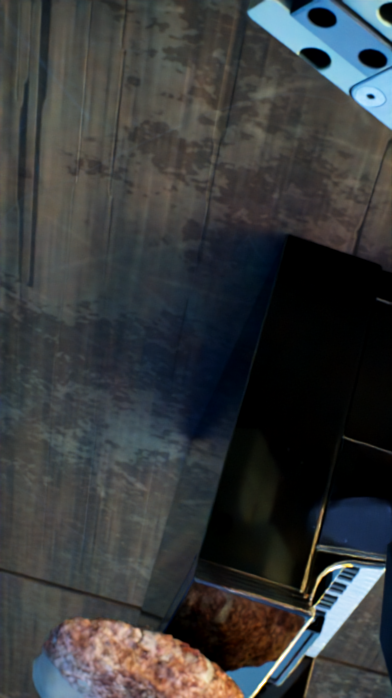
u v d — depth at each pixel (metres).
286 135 0.409
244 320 0.479
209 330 0.487
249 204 0.435
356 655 0.648
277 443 0.413
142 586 0.642
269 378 0.420
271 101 0.400
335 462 0.414
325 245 0.441
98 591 0.656
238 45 0.387
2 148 0.440
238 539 0.400
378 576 0.455
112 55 0.400
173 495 0.575
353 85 0.316
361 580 0.460
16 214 0.463
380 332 0.434
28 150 0.438
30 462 0.581
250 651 0.416
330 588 0.466
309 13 0.303
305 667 0.511
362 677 0.665
